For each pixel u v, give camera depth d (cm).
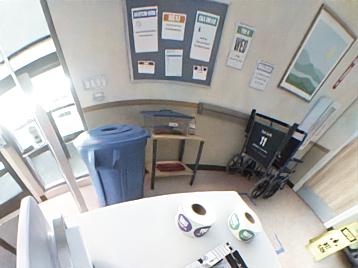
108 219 31.6
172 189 122.7
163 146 104.8
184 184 122.2
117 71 33.2
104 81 41.8
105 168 70.5
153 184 122.1
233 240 21.6
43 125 36.0
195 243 24.1
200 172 125.4
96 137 61.7
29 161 112.4
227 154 90.2
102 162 74.8
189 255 23.6
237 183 105.1
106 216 32.1
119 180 87.6
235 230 20.9
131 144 59.0
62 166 59.3
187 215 21.6
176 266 23.6
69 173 64.7
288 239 57.5
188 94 40.6
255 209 85.7
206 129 69.9
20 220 11.4
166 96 48.9
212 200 26.7
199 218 20.7
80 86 45.4
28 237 10.5
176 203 28.9
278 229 66.8
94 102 61.4
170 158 119.0
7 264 137.4
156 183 131.0
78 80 40.0
